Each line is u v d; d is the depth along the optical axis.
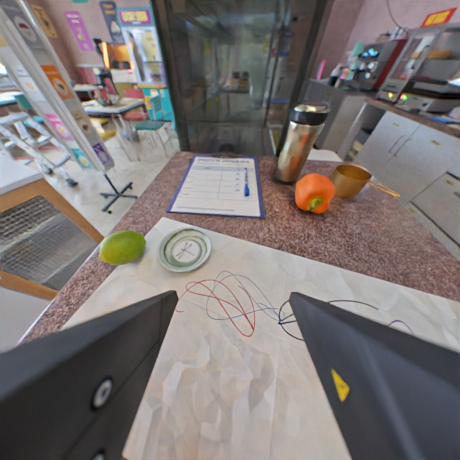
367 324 0.056
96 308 0.213
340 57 3.384
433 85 1.250
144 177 2.293
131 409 0.062
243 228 0.315
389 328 0.053
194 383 0.164
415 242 0.293
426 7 1.775
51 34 3.581
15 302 0.706
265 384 0.164
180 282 0.238
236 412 0.150
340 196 0.387
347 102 2.191
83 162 1.419
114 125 4.061
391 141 1.448
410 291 0.230
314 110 0.289
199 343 0.187
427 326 0.200
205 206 0.354
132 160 2.673
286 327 0.198
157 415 0.149
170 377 0.167
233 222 0.326
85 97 4.263
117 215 1.736
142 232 0.307
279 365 0.174
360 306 0.216
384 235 0.304
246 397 0.157
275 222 0.327
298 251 0.278
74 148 1.334
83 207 1.827
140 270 0.251
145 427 0.144
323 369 0.070
